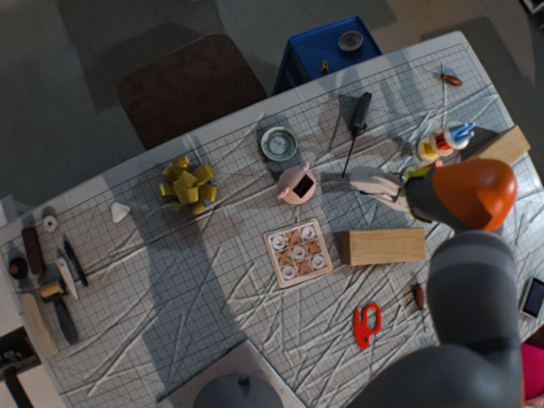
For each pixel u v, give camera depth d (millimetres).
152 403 909
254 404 823
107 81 1937
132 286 945
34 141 1836
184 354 941
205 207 975
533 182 1162
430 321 1045
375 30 2209
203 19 2061
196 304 963
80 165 1860
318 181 1051
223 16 2081
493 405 337
